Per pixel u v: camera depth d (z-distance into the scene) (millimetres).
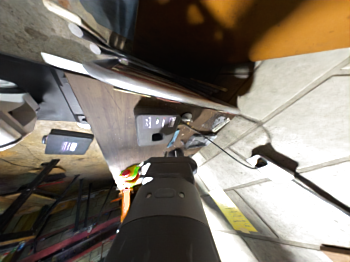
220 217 480
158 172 133
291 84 261
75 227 1180
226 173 444
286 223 276
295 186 244
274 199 298
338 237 207
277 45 226
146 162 165
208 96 433
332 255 204
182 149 478
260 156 293
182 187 91
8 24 380
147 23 278
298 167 254
